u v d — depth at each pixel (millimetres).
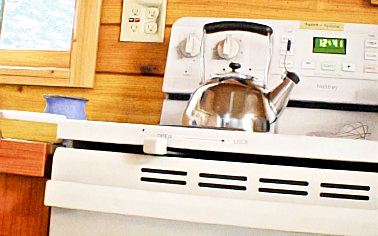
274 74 1456
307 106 1453
